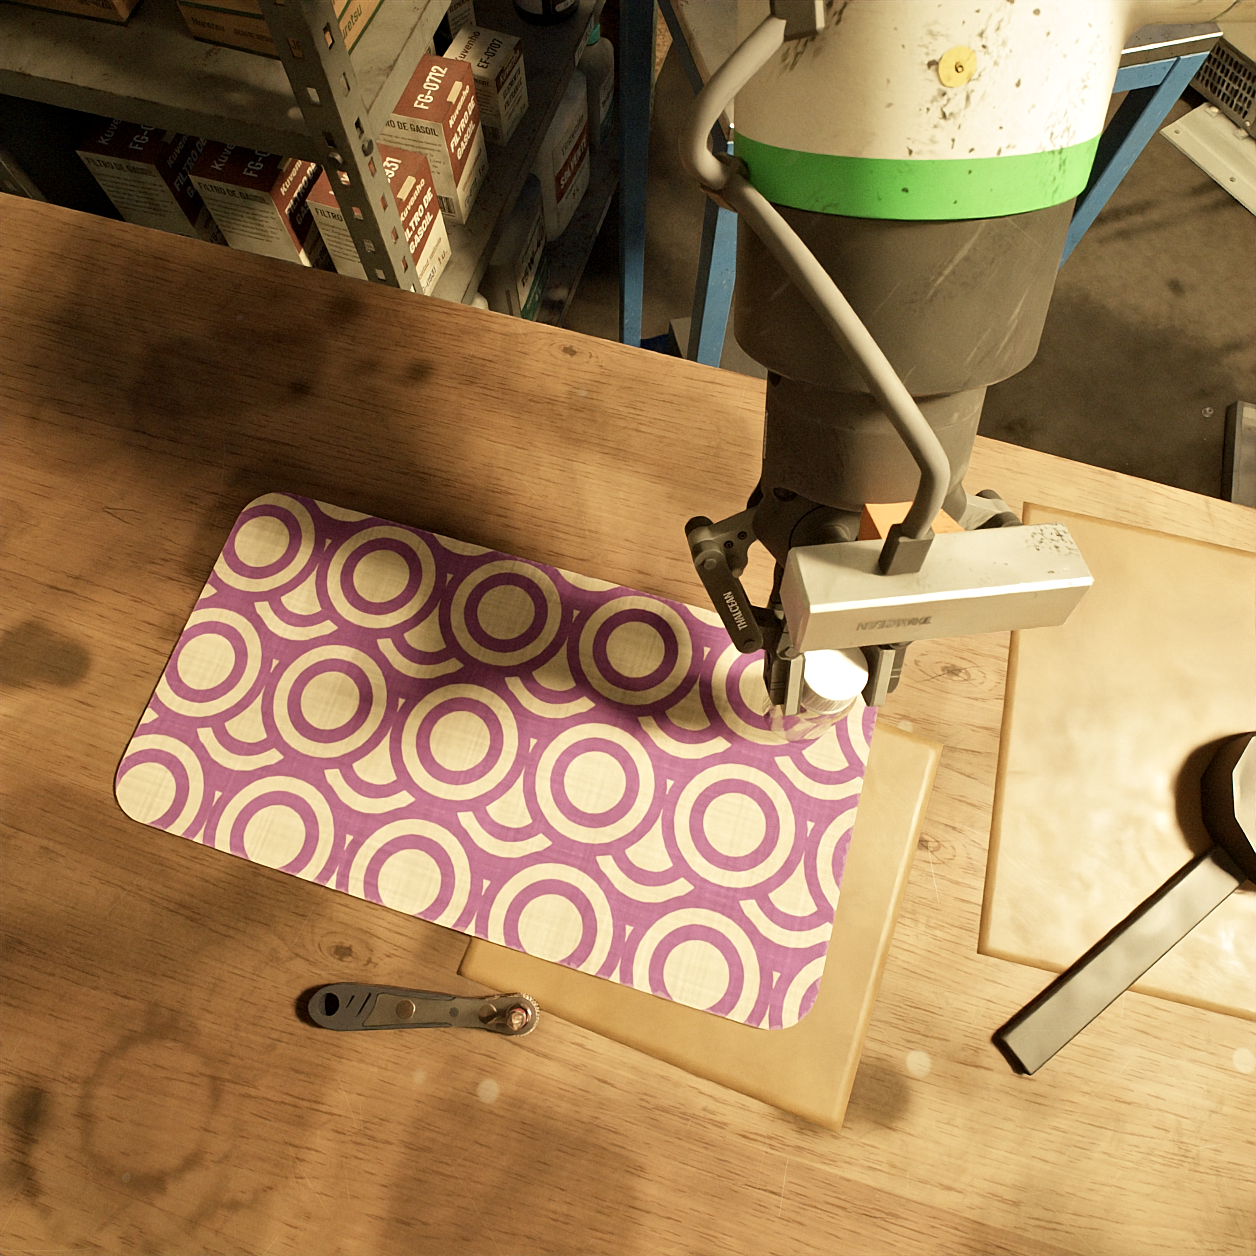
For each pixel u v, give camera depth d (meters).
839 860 0.440
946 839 0.445
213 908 0.437
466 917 0.432
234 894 0.439
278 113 0.697
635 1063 0.412
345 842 0.445
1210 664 0.475
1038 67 0.198
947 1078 0.408
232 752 0.461
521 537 0.504
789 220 0.239
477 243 1.048
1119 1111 0.403
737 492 0.513
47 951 0.430
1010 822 0.448
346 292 0.563
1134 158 0.799
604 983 0.424
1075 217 0.864
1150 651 0.478
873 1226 0.388
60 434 0.530
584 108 1.418
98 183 1.013
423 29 0.746
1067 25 0.194
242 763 0.459
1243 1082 0.406
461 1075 0.411
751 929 0.429
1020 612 0.265
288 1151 0.400
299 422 0.531
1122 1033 0.414
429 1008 0.411
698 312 0.875
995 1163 0.396
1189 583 0.491
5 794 0.456
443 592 0.490
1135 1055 0.410
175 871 0.443
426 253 0.975
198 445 0.526
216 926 0.434
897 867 0.441
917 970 0.424
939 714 0.467
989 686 0.472
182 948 0.430
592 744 0.461
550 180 1.409
